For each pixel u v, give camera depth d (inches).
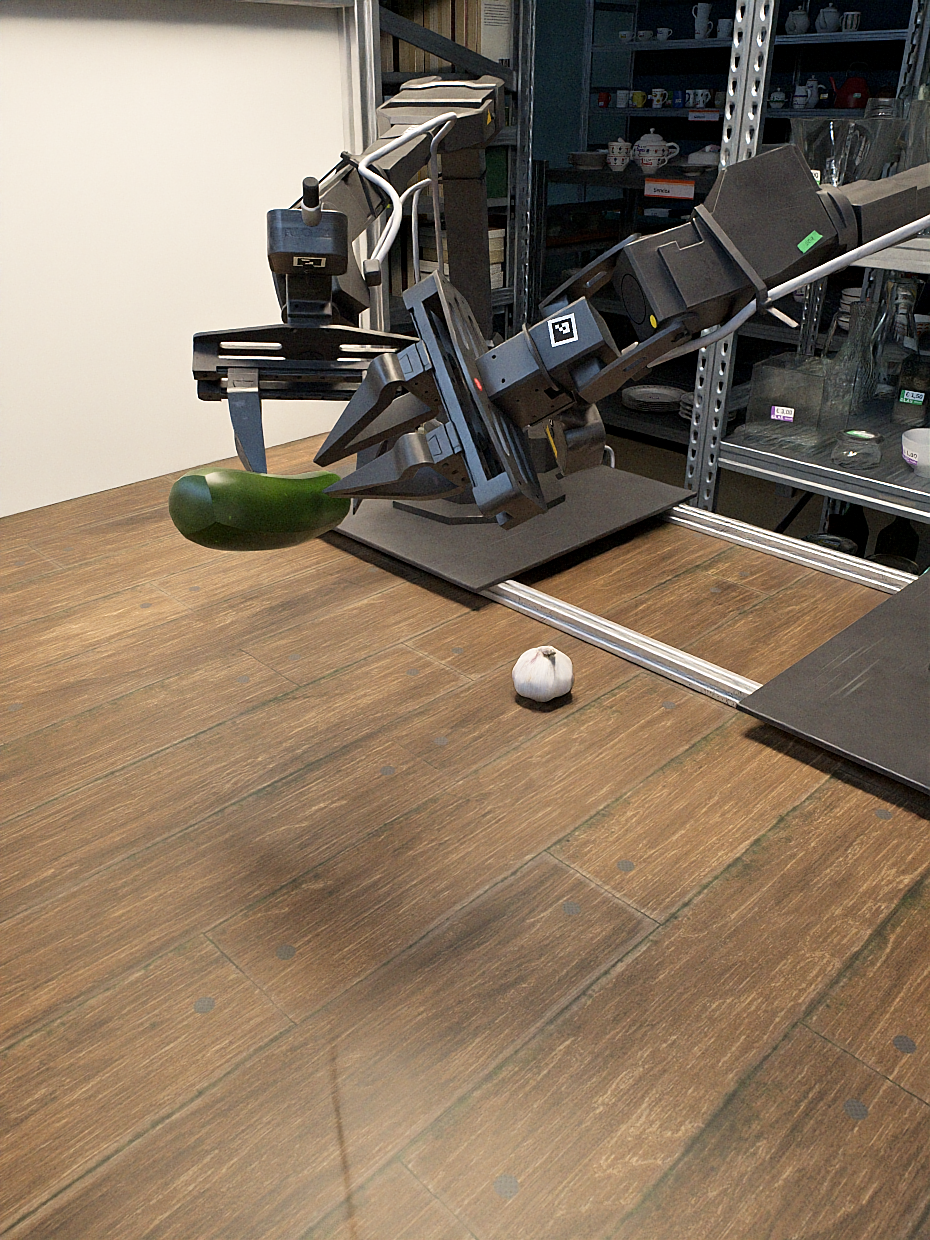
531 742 30.81
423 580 41.20
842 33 205.70
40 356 46.29
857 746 28.78
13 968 22.86
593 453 24.10
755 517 133.94
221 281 51.45
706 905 24.57
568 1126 19.30
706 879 25.39
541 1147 18.92
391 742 30.84
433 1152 18.84
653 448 160.43
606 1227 17.58
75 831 27.13
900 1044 20.95
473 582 38.60
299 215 22.43
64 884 25.30
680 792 28.57
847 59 224.38
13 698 33.17
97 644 36.44
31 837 26.91
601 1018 21.57
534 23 97.25
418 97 35.72
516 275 107.39
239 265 51.86
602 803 28.14
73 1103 19.78
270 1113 19.57
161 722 31.86
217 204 49.89
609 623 36.06
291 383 26.30
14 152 42.67
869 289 82.30
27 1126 19.34
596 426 23.45
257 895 24.93
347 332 25.28
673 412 159.12
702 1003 21.91
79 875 25.59
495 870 25.71
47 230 44.66
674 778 29.16
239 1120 19.44
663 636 36.85
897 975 22.60
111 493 50.41
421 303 22.08
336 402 59.30
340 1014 21.68
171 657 35.57
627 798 28.34
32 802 28.26
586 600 39.51
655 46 236.38
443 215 231.29
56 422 47.85
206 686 33.81
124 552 43.83
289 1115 19.53
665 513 46.84
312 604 39.27
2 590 40.47
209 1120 19.44
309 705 32.73
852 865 25.84
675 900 24.73
